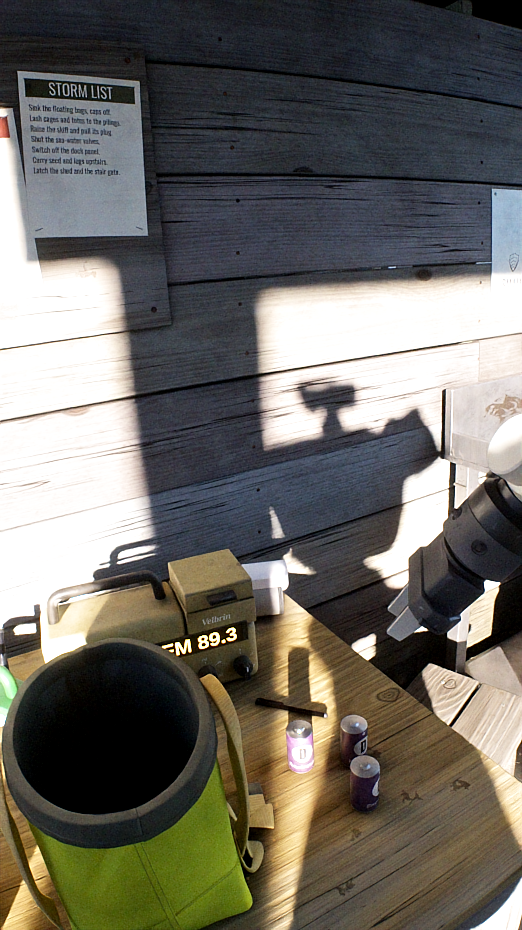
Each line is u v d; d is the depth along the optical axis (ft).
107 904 1.386
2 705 2.544
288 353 3.701
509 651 5.202
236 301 3.446
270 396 3.714
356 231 3.723
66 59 2.645
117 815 1.297
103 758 2.122
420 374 4.281
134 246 3.043
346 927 1.625
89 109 2.755
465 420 4.387
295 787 2.174
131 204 2.976
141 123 2.891
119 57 2.756
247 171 3.276
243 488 3.783
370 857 1.850
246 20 3.043
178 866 1.422
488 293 4.432
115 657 2.058
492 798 2.018
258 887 1.781
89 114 2.761
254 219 3.371
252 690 2.752
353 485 4.223
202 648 2.659
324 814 2.040
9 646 3.281
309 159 3.440
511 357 4.735
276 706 2.607
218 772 1.623
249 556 3.941
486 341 4.543
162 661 1.941
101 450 3.275
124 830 1.284
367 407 4.112
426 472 4.557
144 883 1.369
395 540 4.574
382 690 2.666
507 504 1.798
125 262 3.042
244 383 3.604
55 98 2.668
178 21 2.878
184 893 1.485
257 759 2.330
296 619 3.305
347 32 3.344
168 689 1.984
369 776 1.971
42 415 3.103
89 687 2.079
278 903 1.722
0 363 2.906
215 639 2.670
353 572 4.438
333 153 3.506
